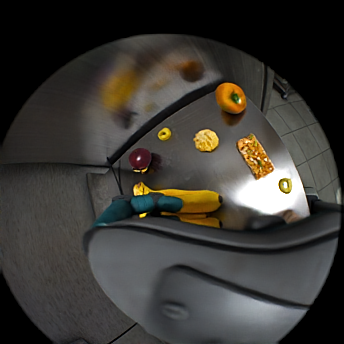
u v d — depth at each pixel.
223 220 0.248
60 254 0.239
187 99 0.248
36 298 0.117
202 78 0.174
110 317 0.255
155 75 0.151
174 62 0.121
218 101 0.171
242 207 0.225
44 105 0.089
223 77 0.166
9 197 0.135
